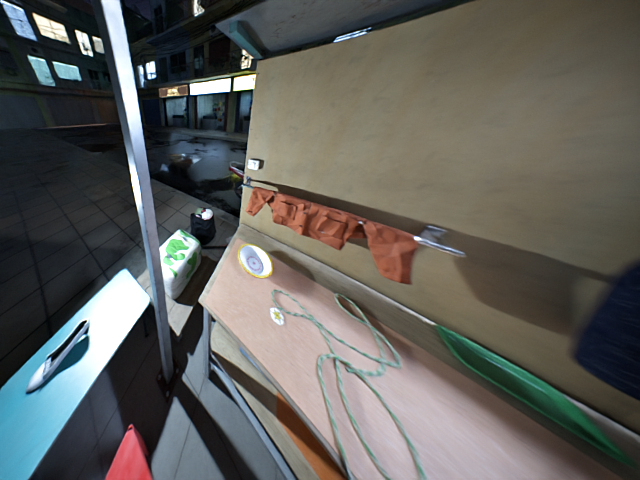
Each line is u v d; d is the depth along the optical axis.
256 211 1.063
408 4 0.581
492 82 0.567
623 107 0.515
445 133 0.628
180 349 1.169
